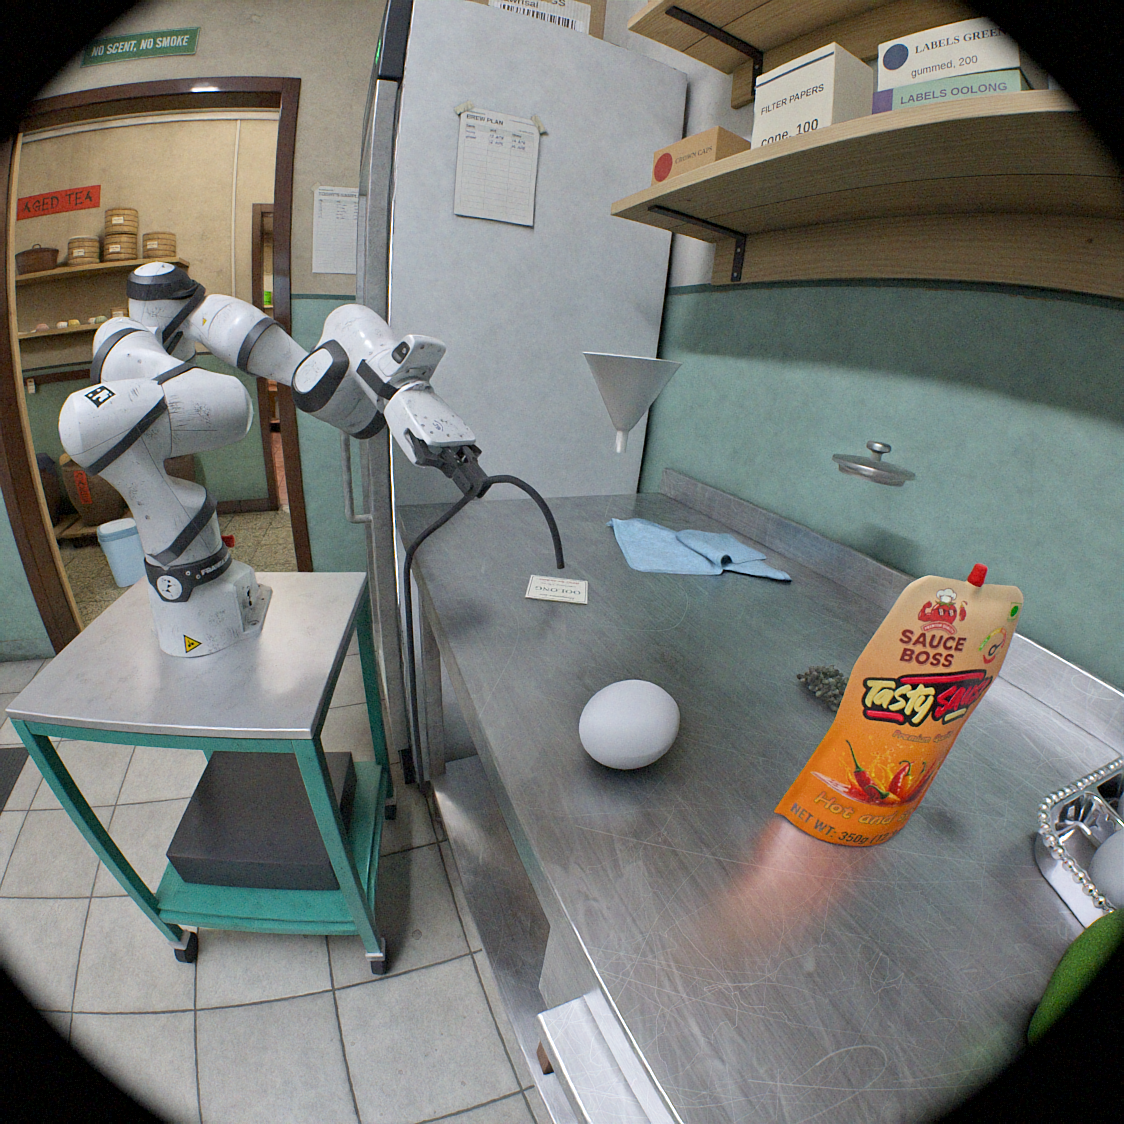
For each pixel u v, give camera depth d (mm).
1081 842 230
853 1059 146
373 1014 706
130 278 577
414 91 619
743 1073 149
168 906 648
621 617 533
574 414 989
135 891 594
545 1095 497
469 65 628
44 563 1373
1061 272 332
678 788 315
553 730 362
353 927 717
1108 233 271
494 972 680
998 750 342
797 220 612
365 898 702
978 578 208
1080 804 244
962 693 226
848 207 514
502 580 594
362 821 915
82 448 424
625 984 193
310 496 1702
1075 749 331
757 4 470
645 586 612
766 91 488
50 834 842
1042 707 396
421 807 1197
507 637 477
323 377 601
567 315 894
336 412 648
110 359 509
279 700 545
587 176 791
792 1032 165
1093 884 171
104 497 2336
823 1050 154
